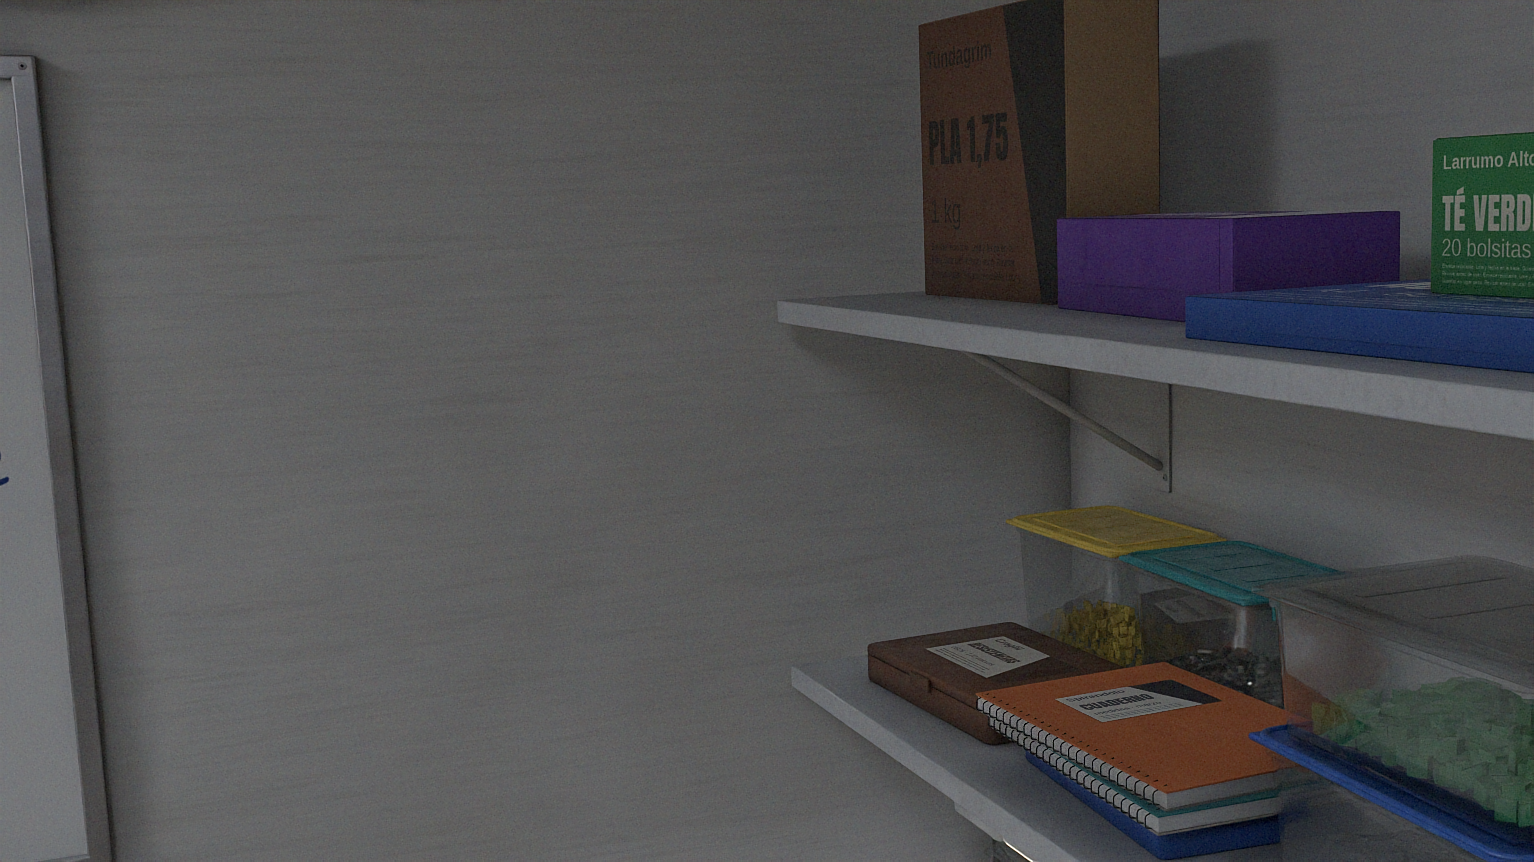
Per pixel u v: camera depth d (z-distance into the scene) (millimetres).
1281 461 1232
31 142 1179
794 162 1395
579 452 1359
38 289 1191
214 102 1231
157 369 1239
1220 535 1312
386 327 1293
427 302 1302
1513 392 620
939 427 1470
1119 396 1432
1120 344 869
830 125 1402
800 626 1445
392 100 1276
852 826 1485
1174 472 1364
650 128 1348
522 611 1357
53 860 1241
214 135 1234
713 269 1381
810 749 1462
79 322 1216
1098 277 1066
